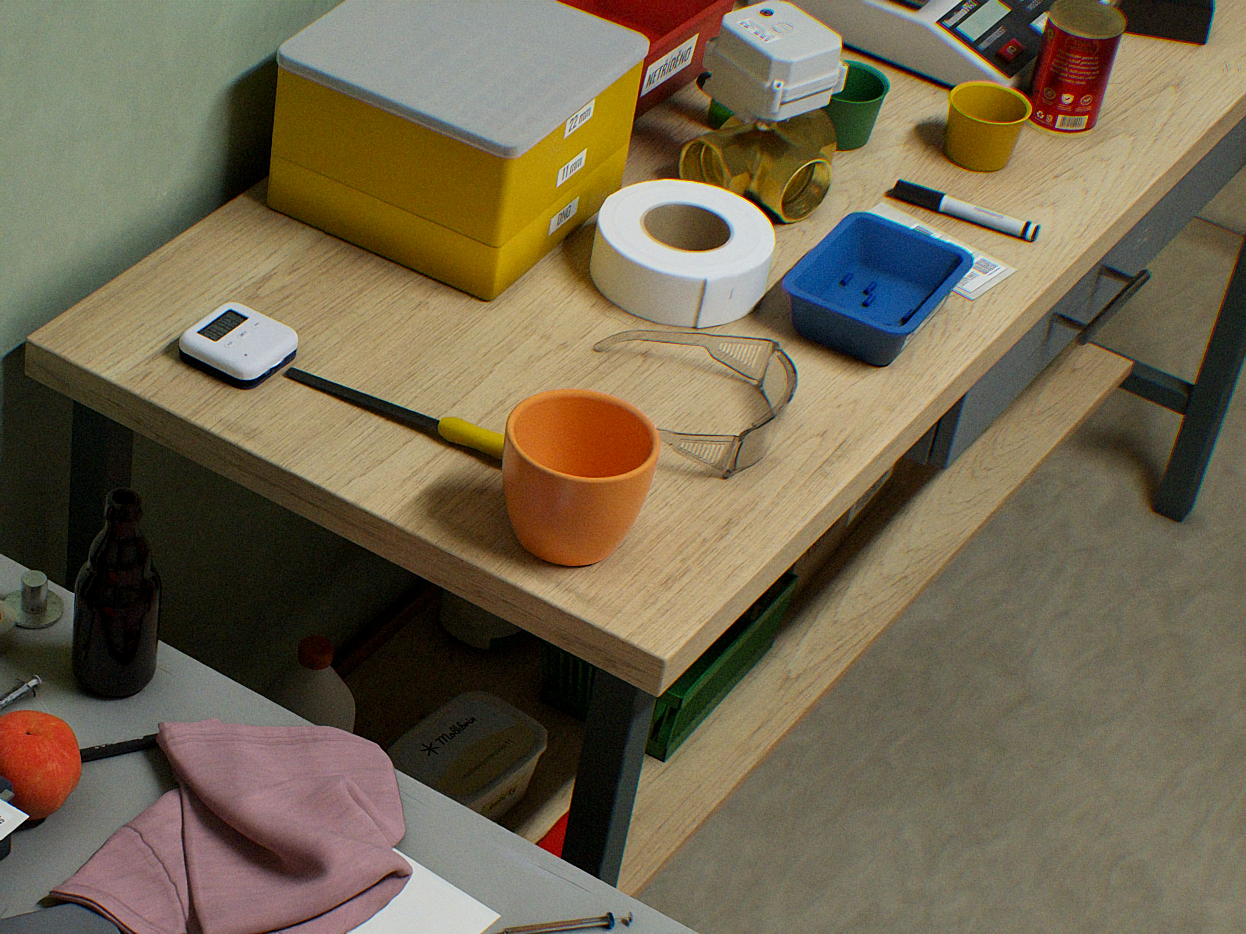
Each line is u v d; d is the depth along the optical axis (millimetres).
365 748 2397
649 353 2604
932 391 2590
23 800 2274
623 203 2683
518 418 2359
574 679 3279
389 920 2263
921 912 3332
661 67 2871
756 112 2714
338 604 3391
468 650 3308
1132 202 2849
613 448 2398
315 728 2411
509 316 2632
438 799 2367
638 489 2322
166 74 2597
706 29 2912
